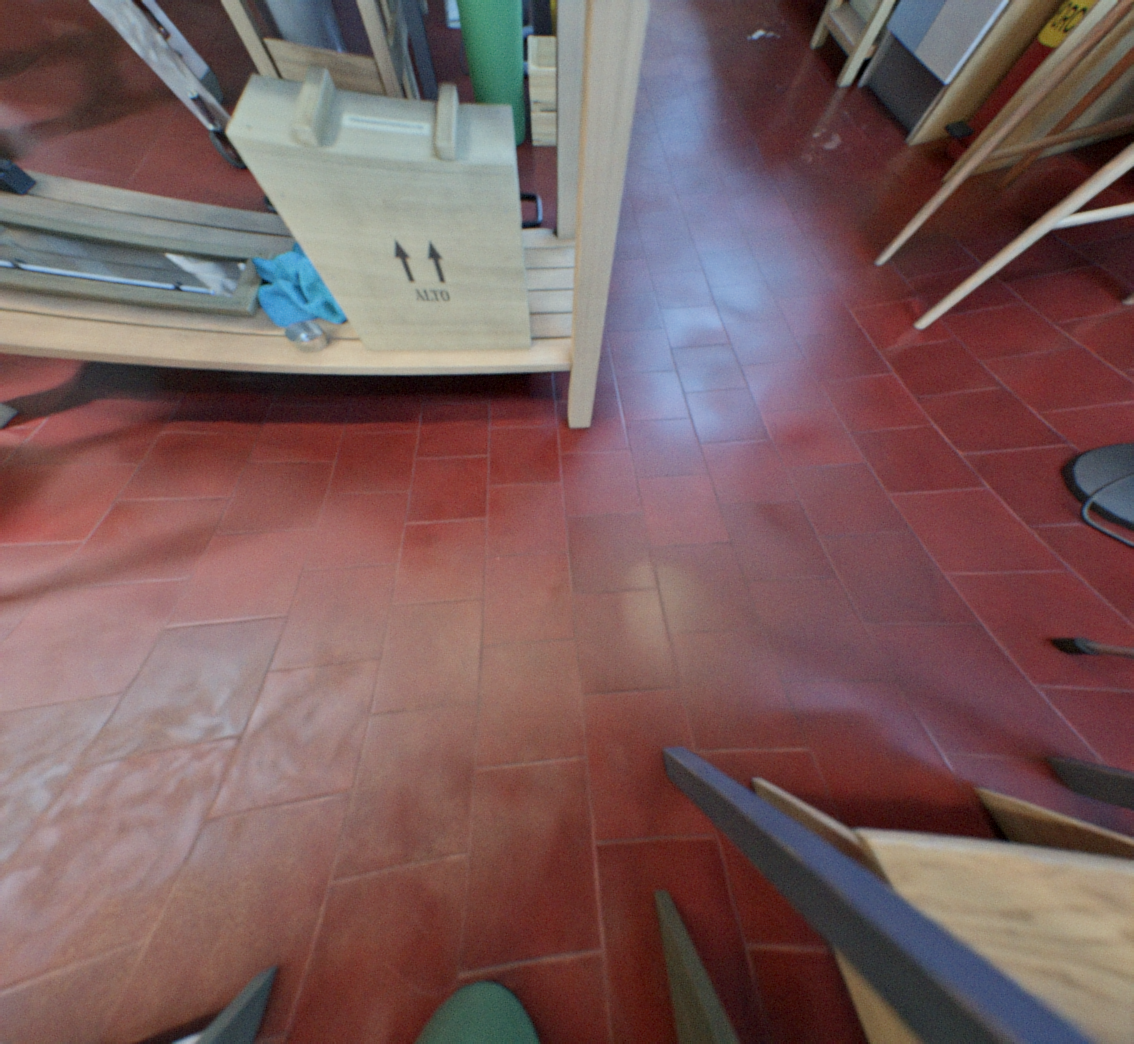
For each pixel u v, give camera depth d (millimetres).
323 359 705
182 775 571
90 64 1568
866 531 761
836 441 874
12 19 1626
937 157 1423
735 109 1683
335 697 609
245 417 892
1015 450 853
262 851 531
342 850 527
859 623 673
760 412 920
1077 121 1310
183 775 571
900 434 881
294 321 745
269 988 481
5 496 781
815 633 663
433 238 558
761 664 636
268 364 697
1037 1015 185
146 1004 487
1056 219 869
